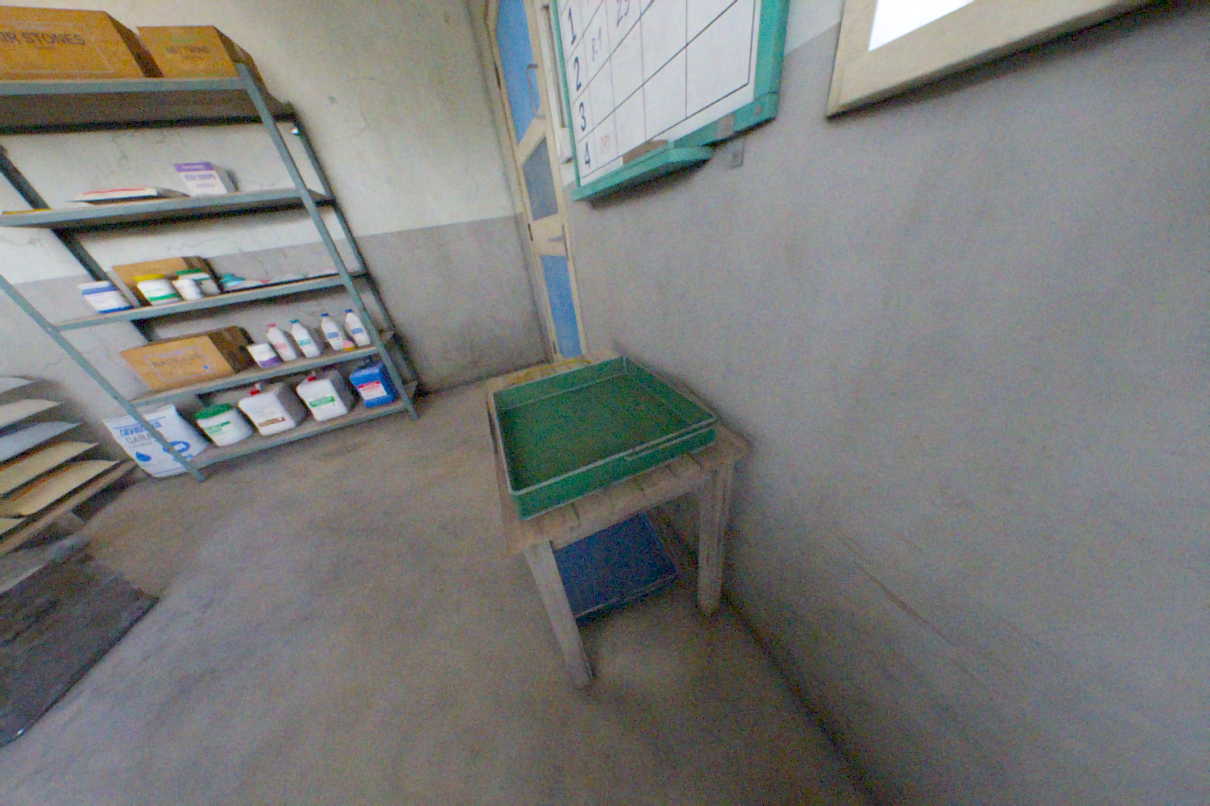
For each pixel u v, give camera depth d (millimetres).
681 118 530
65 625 962
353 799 672
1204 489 212
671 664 798
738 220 497
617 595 960
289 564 1237
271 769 730
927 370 331
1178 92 185
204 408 2049
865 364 385
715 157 504
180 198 1386
